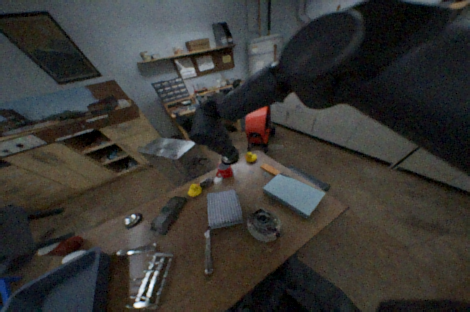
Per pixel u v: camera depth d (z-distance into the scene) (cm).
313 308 31.5
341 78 15.3
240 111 26.0
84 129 142.2
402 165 130.4
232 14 191.0
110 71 165.9
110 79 170.1
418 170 122.9
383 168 143.4
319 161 165.8
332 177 144.7
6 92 138.5
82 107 172.3
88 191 190.7
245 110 25.6
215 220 53.6
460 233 92.7
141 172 206.2
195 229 58.2
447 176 110.3
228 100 25.5
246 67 248.0
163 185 176.2
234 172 81.7
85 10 132.5
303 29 14.5
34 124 142.1
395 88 11.8
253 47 198.8
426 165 116.8
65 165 154.4
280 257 46.0
